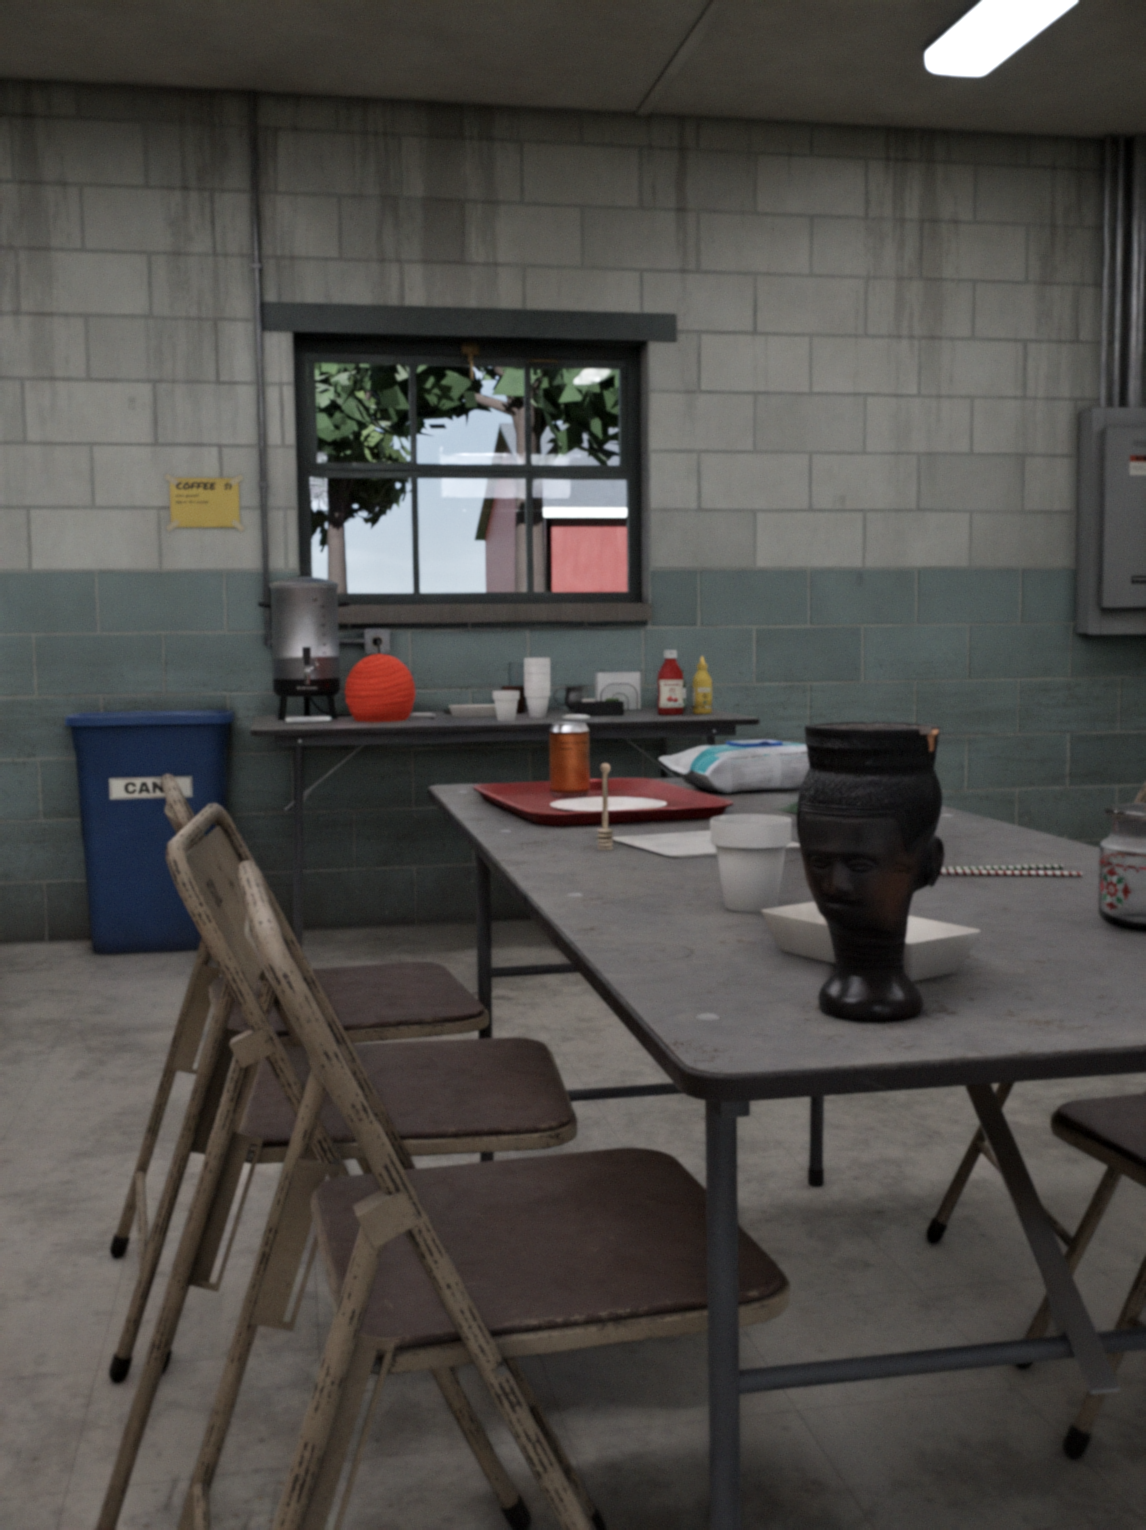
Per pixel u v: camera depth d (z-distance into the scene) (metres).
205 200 4.887
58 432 4.866
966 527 5.480
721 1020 1.095
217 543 4.991
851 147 5.273
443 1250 1.170
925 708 5.514
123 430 4.903
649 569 5.276
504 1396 1.188
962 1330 2.198
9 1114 3.226
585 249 5.132
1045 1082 3.375
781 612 5.378
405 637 5.135
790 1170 2.849
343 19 4.306
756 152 5.214
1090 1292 2.318
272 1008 2.251
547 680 4.724
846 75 4.787
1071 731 5.634
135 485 4.925
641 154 5.141
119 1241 2.471
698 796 2.370
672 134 5.152
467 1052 2.007
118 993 4.291
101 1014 4.058
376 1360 1.191
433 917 5.240
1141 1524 1.722
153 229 4.866
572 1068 3.519
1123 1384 2.038
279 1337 2.198
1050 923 1.433
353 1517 1.752
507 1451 1.888
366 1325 1.225
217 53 4.550
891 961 1.092
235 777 5.070
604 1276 1.312
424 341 5.175
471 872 5.252
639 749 4.899
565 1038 3.775
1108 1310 2.257
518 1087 1.853
